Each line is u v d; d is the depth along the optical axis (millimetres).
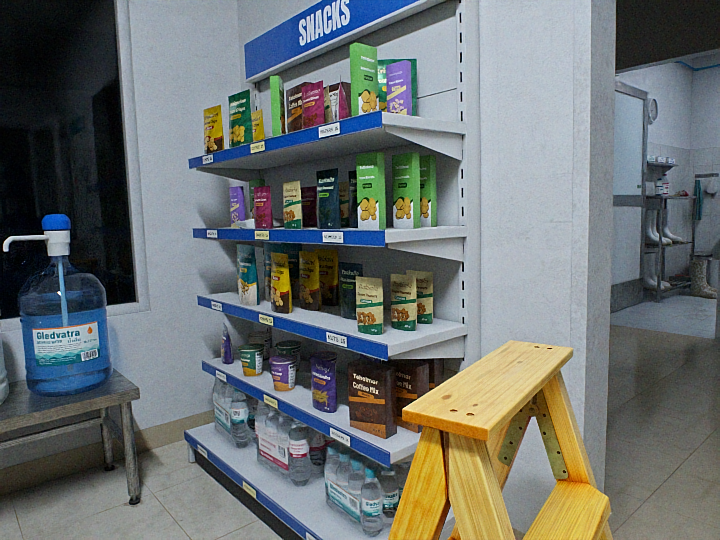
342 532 1347
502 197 1333
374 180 1243
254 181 2046
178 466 2018
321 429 1431
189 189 2208
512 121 1289
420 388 1320
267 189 1655
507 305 1353
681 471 1850
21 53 1822
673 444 2063
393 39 1503
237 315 1764
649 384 2765
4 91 1797
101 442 2037
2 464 1819
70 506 1746
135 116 2054
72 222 1971
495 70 1312
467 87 1315
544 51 1205
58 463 1939
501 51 1293
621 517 1591
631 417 2344
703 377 2841
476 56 1331
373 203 1253
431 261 1473
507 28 1273
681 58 3669
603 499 863
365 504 1313
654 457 1963
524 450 1355
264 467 1711
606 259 1234
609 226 1233
